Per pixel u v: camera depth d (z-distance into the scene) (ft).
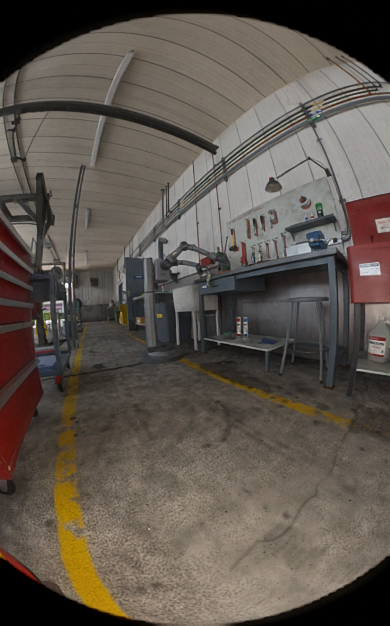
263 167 5.477
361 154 2.520
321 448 1.605
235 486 1.356
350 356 3.963
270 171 5.279
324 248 3.122
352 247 2.315
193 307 7.326
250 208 6.422
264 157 5.308
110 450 1.889
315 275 4.722
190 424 2.536
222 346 7.886
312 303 4.906
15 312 1.813
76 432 2.153
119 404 3.143
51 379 4.144
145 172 9.901
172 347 6.431
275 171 5.112
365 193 2.914
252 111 4.942
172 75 3.162
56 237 17.034
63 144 5.669
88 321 36.365
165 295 11.034
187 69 2.877
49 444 1.753
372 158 2.303
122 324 24.073
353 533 0.421
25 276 2.209
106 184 10.413
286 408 2.674
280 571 0.370
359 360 2.800
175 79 3.397
